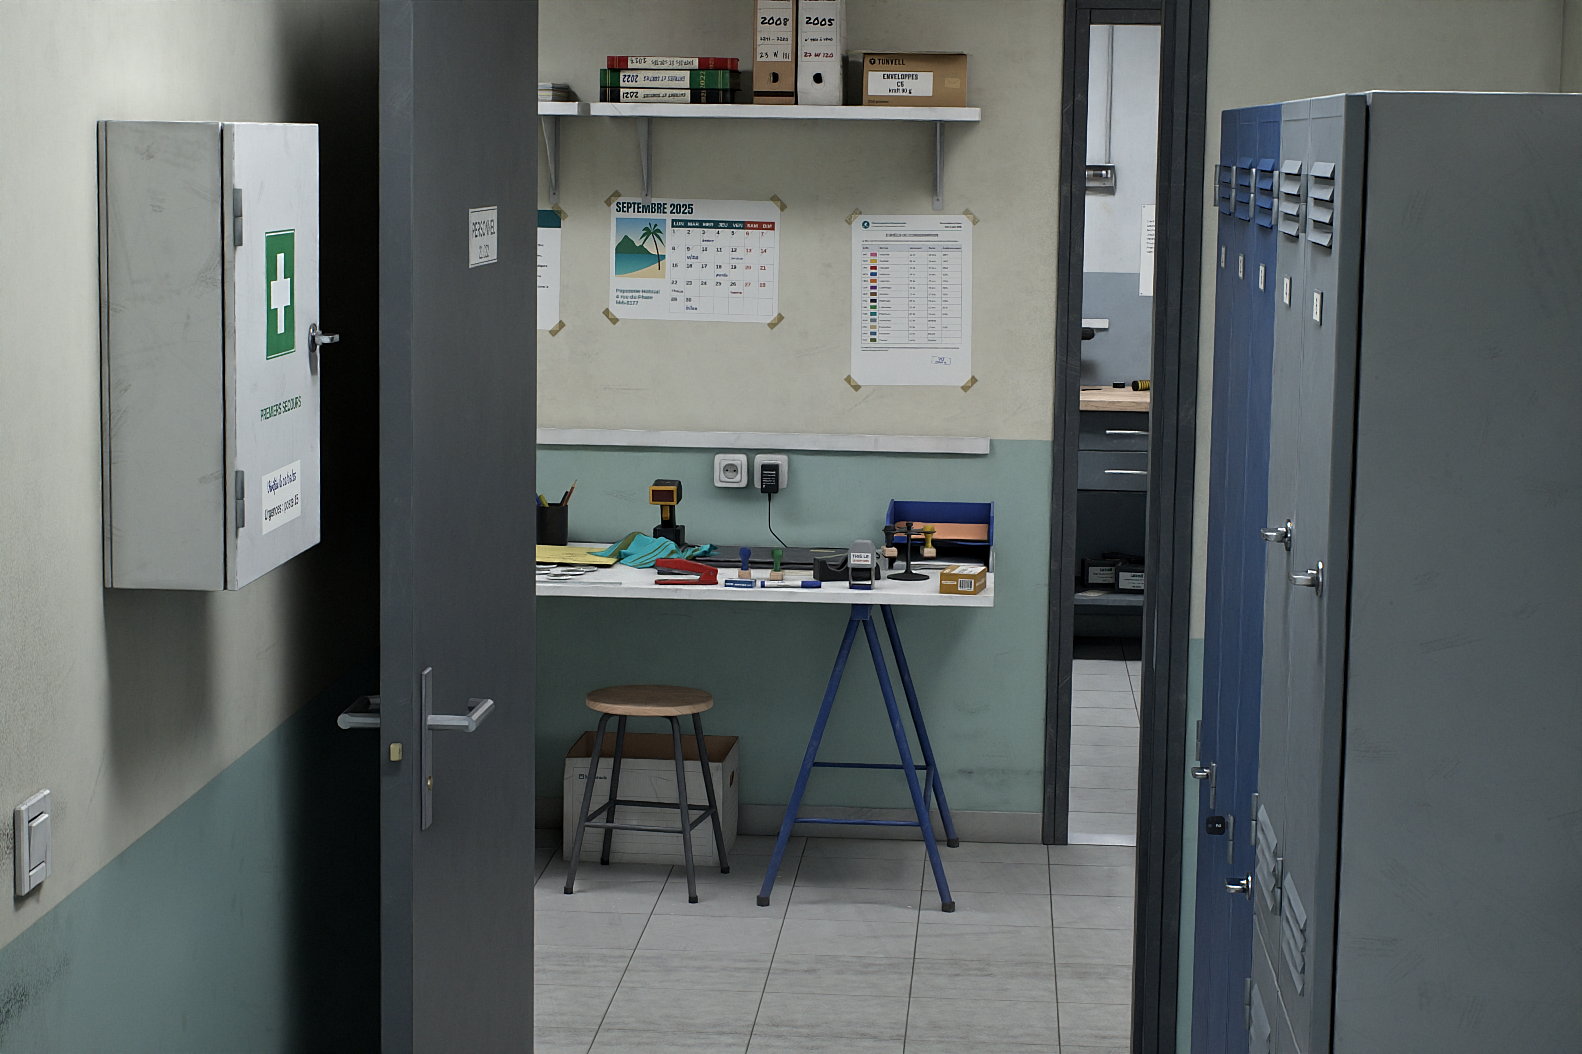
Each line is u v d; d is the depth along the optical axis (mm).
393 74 3556
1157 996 4631
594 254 7594
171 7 3228
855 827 7719
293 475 3244
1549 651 2645
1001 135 7485
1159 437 4569
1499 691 2653
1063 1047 5971
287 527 3225
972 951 6668
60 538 2889
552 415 7653
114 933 3096
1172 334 4504
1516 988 2685
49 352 2842
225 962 3551
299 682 3901
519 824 4503
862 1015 6169
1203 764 4133
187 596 3349
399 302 3590
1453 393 2624
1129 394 10468
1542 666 2648
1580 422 2619
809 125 7516
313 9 3888
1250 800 3376
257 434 3085
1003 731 7670
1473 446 2628
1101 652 10607
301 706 3915
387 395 3605
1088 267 10784
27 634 2797
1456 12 4428
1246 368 3572
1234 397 3744
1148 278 10772
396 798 3666
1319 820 2681
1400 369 2624
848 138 7513
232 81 3490
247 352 3036
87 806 2996
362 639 4284
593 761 7113
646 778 7396
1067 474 7566
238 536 3017
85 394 2957
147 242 2983
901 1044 5976
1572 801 2660
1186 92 4458
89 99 2947
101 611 3028
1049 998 6311
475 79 3978
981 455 7586
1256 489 3395
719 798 7381
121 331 2996
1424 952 2687
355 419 4202
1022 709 7659
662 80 7256
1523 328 2612
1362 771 2671
